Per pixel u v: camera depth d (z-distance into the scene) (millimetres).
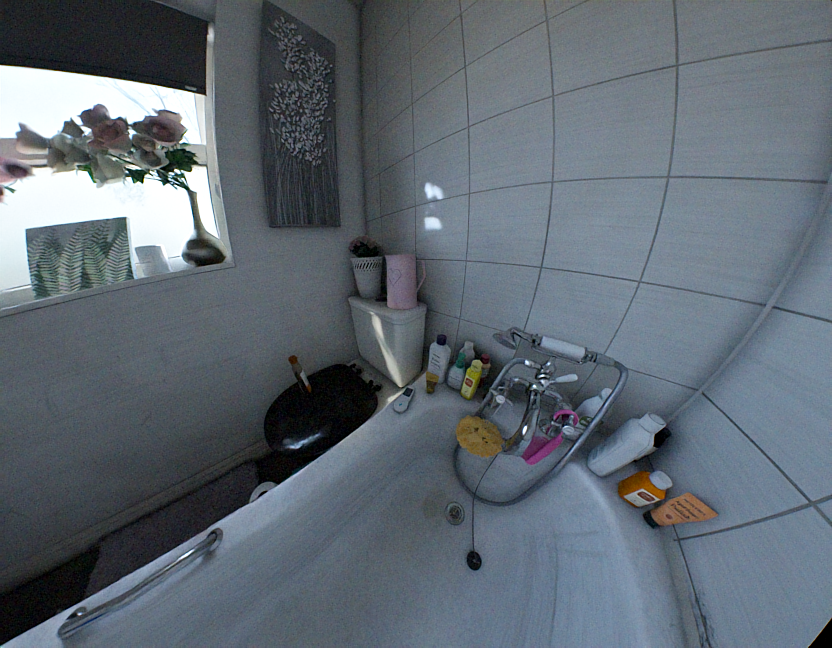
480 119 253
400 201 526
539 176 232
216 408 395
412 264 475
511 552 195
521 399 396
